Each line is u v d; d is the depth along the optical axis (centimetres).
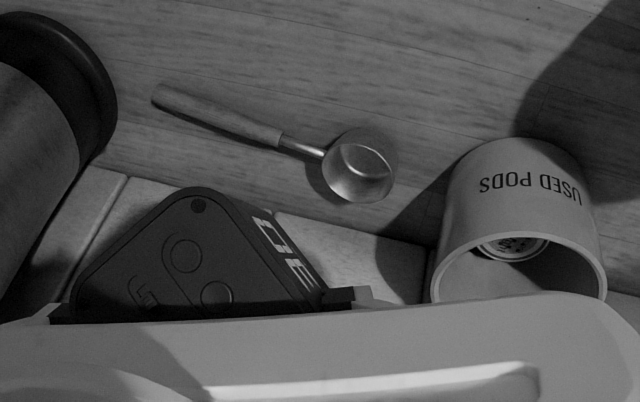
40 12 31.4
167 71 32.7
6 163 26.2
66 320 17.2
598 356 9.7
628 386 8.5
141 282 16.8
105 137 35.2
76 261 33.9
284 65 30.9
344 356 11.1
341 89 31.2
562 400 8.5
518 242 31.4
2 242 25.7
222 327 13.0
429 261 36.9
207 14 29.7
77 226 35.4
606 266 35.6
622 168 30.4
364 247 36.9
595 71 27.0
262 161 35.8
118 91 34.4
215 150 36.0
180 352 11.8
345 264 35.9
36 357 11.7
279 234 20.4
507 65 28.0
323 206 37.3
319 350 11.5
